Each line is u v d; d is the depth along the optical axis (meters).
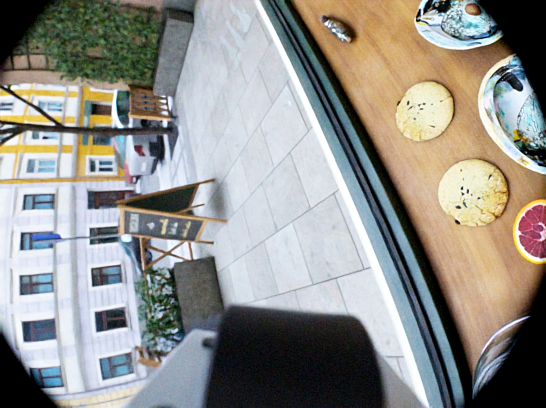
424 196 0.374
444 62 0.331
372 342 0.052
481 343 0.298
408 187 0.396
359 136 0.447
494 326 0.285
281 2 0.614
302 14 0.585
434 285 0.356
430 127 0.348
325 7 0.520
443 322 0.330
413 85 0.376
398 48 0.390
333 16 0.503
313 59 0.530
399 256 0.381
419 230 0.382
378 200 0.417
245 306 0.065
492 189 0.283
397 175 0.411
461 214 0.317
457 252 0.334
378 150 0.440
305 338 0.053
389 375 0.068
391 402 0.054
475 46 0.264
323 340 0.053
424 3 0.312
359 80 0.463
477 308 0.308
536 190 0.247
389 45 0.404
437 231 0.358
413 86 0.368
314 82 0.523
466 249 0.323
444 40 0.299
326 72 0.508
